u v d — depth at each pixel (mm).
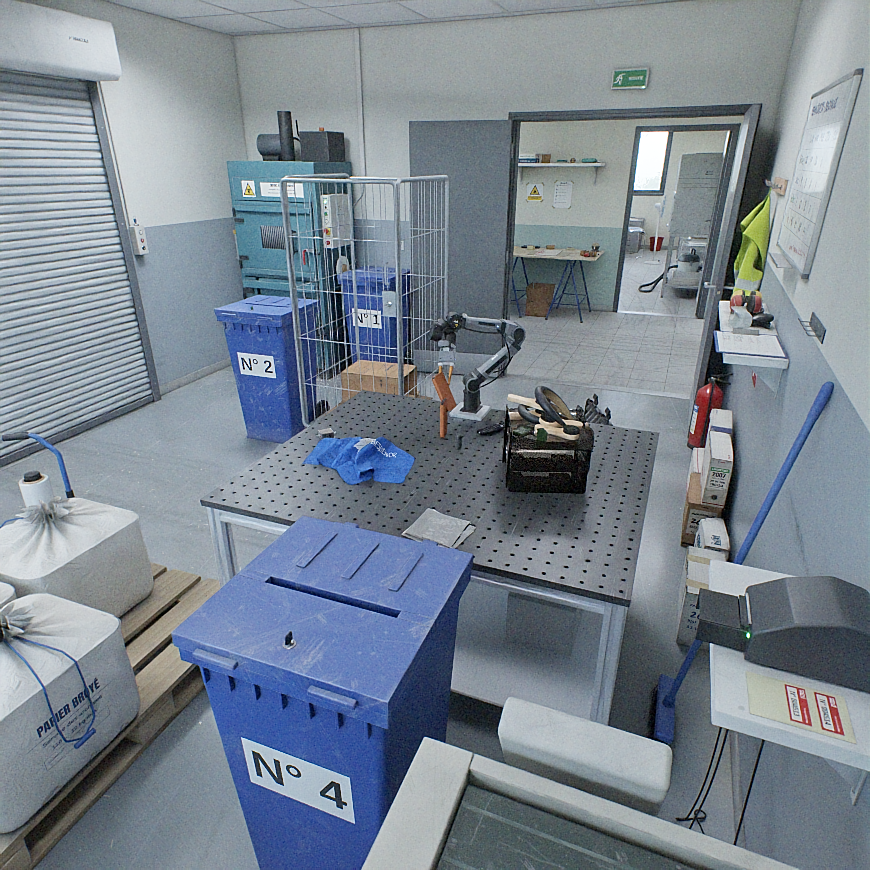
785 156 3296
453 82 4808
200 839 1812
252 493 2052
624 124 7122
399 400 2843
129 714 1962
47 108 3891
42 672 1691
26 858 1721
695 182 8073
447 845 866
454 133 4824
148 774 1999
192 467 3950
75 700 1758
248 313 3874
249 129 5577
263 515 1936
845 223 1733
